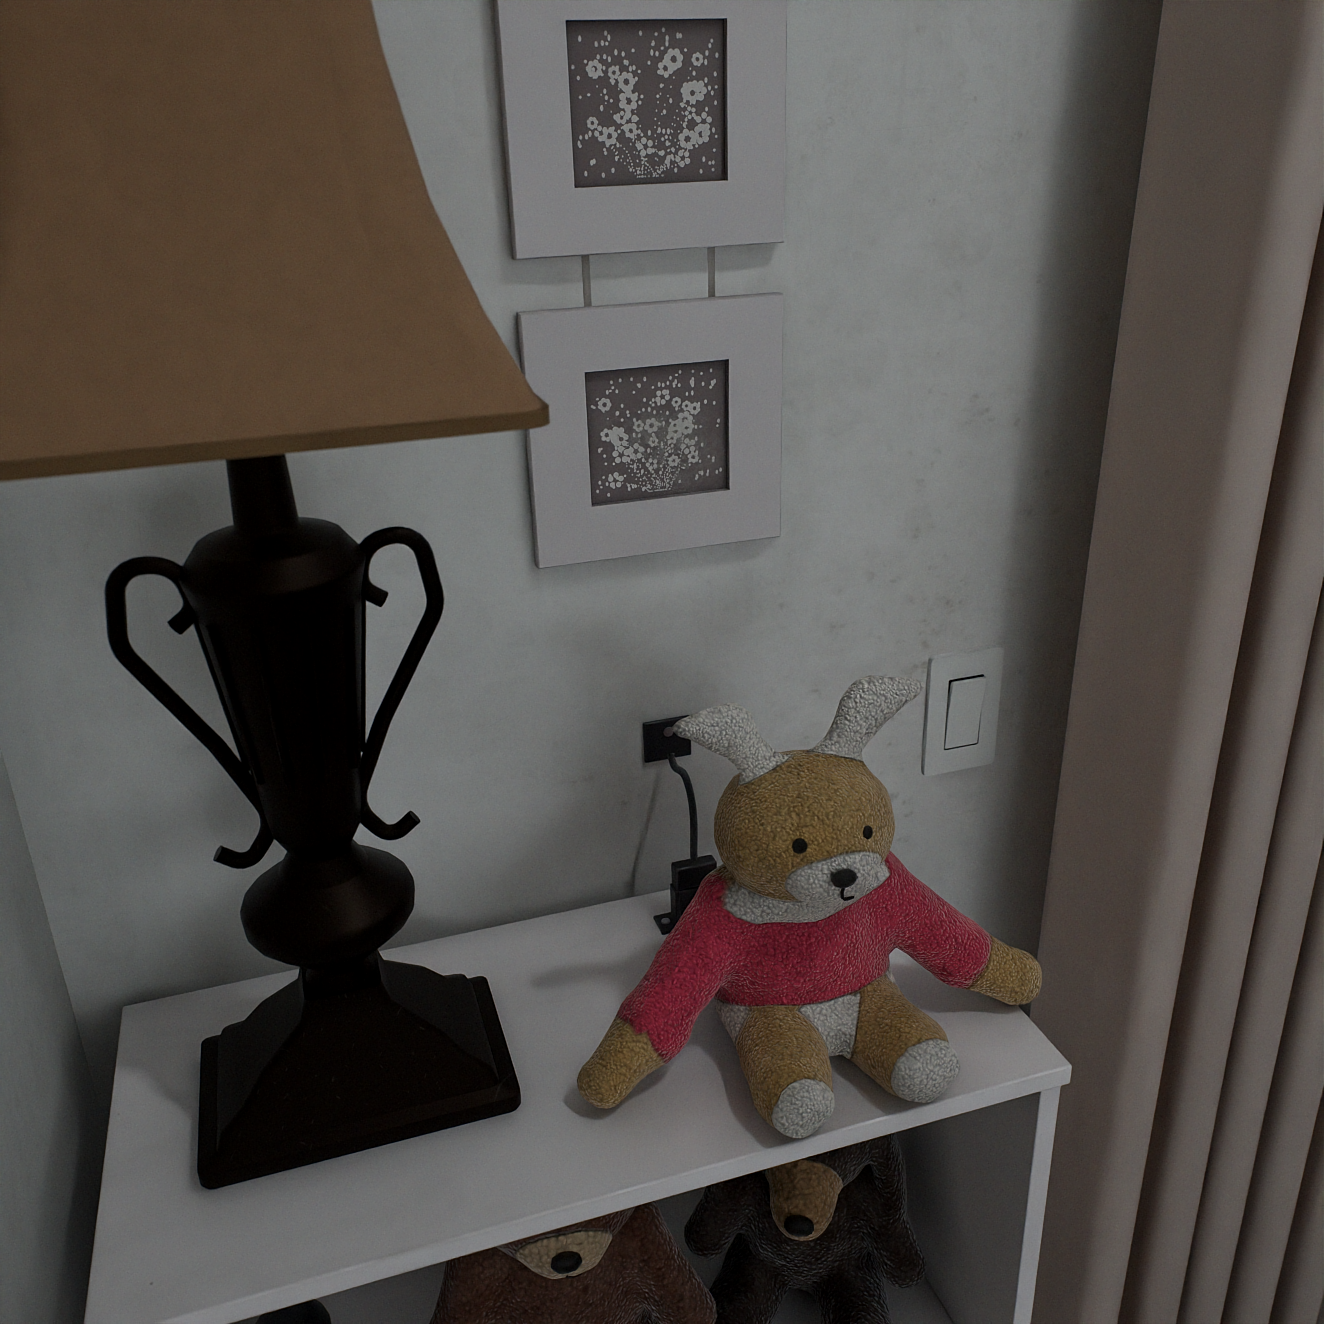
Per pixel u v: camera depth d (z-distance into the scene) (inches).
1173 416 34.42
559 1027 34.58
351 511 33.19
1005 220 35.89
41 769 33.26
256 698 26.58
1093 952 41.71
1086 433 39.57
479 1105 31.21
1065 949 43.05
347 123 21.64
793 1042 30.91
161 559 26.11
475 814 37.93
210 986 37.34
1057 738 44.14
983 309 36.76
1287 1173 45.53
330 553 26.10
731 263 33.85
